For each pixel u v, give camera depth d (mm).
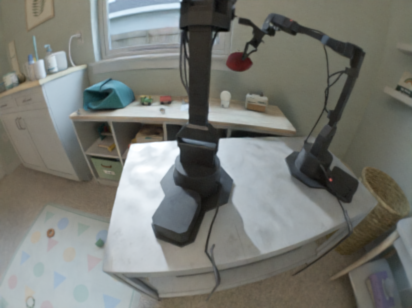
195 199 368
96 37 882
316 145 465
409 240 261
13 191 965
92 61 957
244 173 525
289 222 377
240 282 611
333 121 410
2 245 557
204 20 224
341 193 430
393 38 493
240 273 637
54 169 1071
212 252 307
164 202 355
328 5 584
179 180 409
